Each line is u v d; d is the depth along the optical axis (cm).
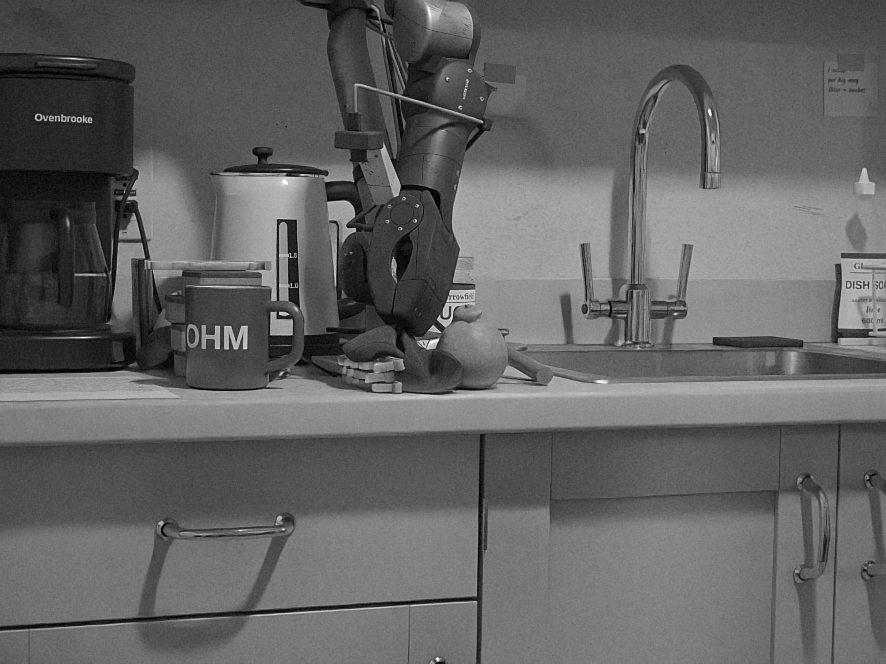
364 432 154.3
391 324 162.1
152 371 175.9
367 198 179.7
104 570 150.6
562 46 224.4
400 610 160.5
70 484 149.1
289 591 156.6
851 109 240.1
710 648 173.1
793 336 237.1
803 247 239.0
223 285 163.4
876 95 241.3
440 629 162.0
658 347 220.6
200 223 209.5
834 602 177.1
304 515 156.6
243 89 210.2
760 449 172.7
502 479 163.2
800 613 175.6
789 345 225.8
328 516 157.4
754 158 235.4
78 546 149.7
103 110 171.9
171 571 152.7
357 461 158.0
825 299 238.5
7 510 147.4
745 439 172.0
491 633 163.8
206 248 210.0
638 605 170.0
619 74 227.5
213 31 208.5
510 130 222.7
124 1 204.6
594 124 226.8
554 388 164.6
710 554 172.4
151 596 152.2
